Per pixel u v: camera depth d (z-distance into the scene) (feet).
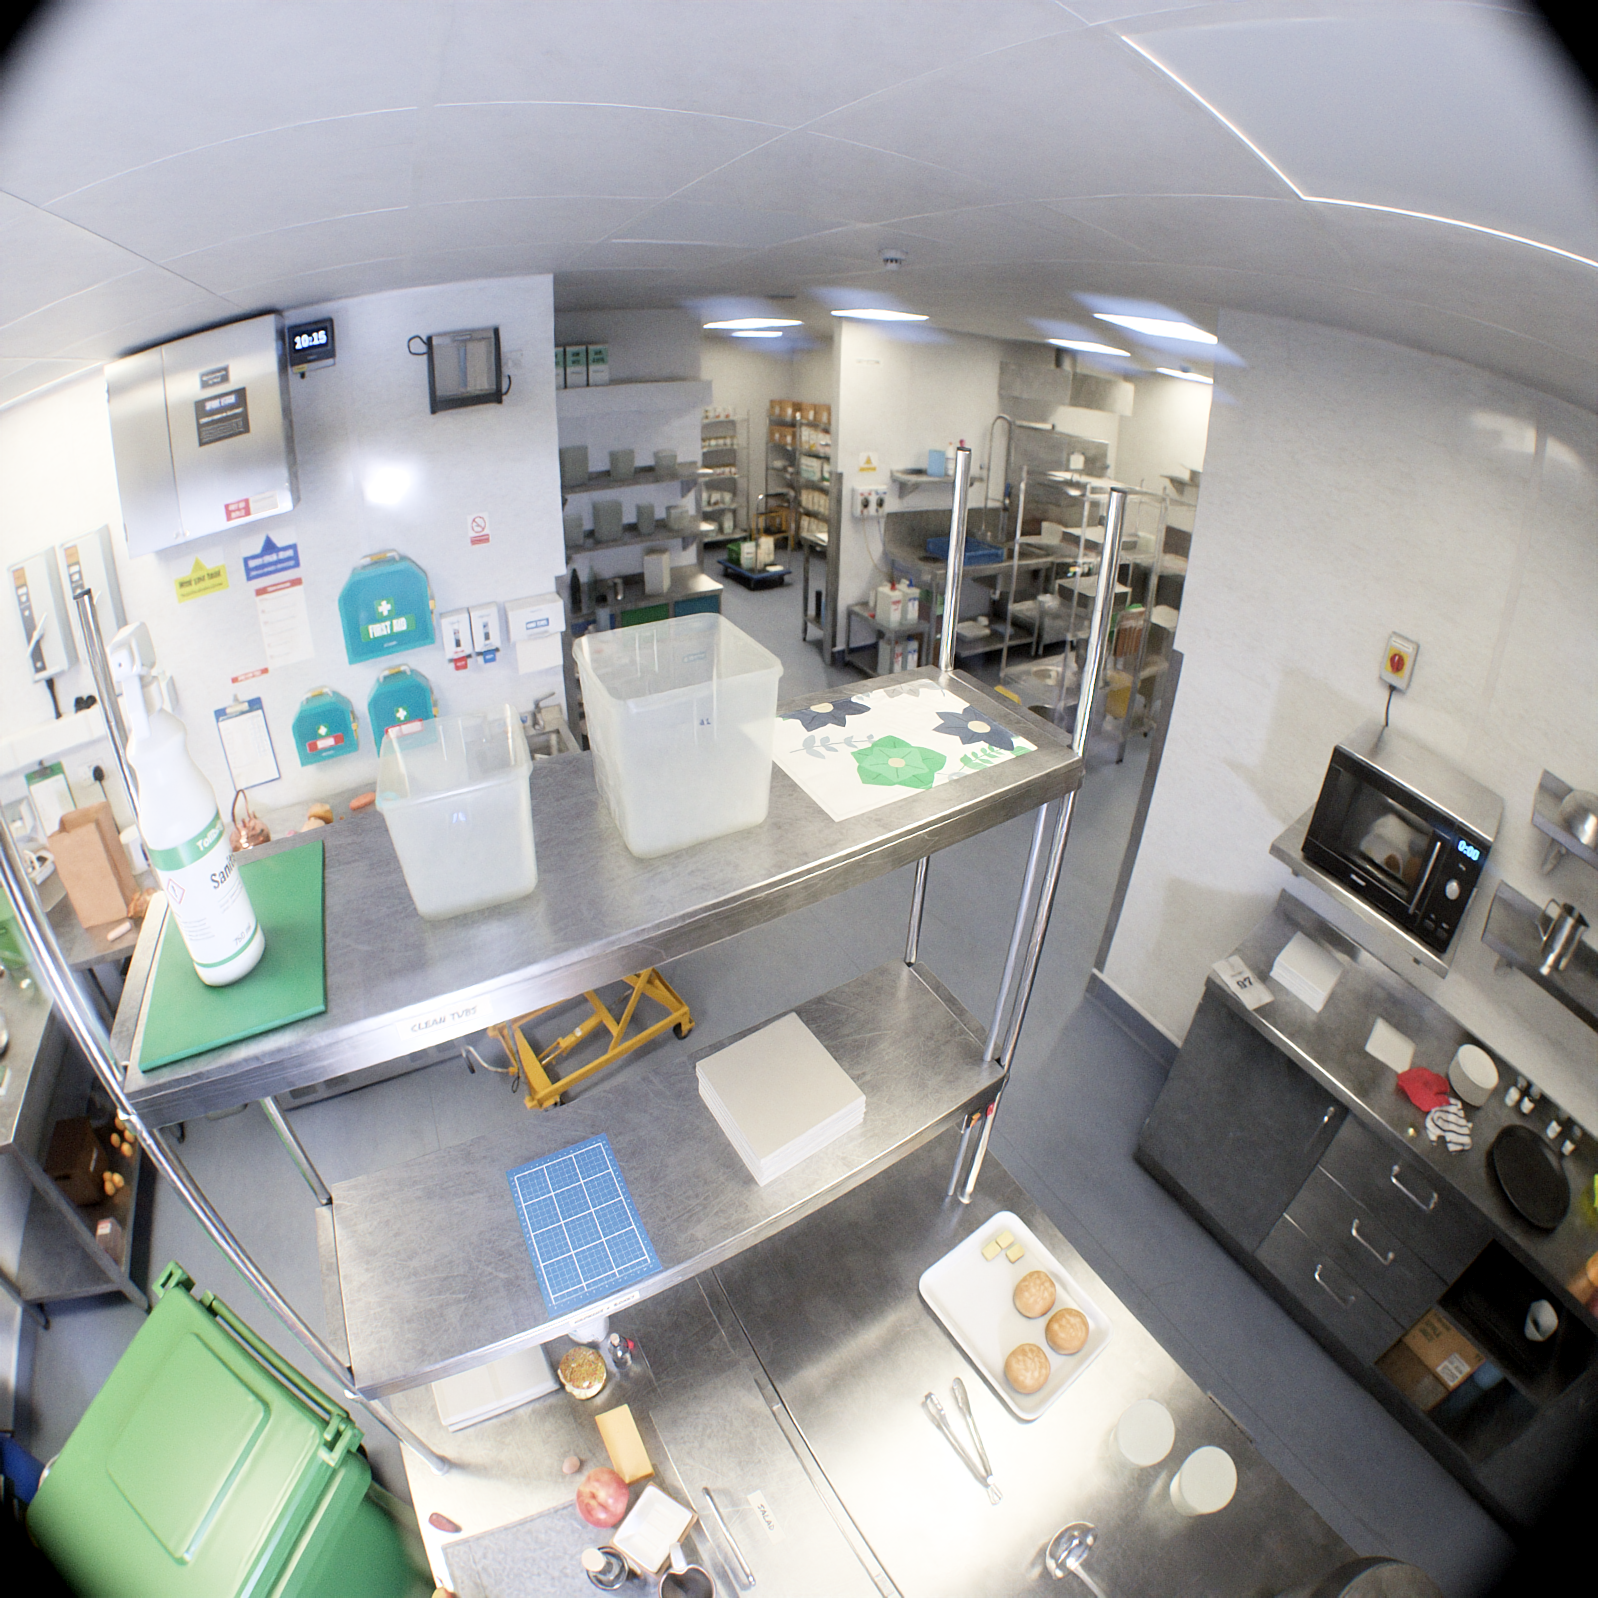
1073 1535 2.410
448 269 6.265
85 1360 3.948
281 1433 2.446
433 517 8.270
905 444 18.963
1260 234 3.221
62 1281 4.128
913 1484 2.961
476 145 2.797
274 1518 2.034
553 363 8.312
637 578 16.436
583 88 2.326
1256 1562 2.153
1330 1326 4.970
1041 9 1.527
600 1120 3.553
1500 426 3.775
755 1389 3.362
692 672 16.698
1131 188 3.177
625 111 2.659
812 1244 4.264
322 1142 7.432
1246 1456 2.714
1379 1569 1.387
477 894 2.143
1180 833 8.271
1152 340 11.333
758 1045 3.763
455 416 7.920
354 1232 2.787
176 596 6.637
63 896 6.167
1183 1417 3.034
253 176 2.223
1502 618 4.205
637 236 5.957
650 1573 2.439
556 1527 2.644
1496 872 4.578
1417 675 5.159
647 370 14.629
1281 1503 2.393
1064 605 14.683
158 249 2.562
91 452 5.312
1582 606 3.407
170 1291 2.861
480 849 2.339
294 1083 1.607
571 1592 2.355
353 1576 2.524
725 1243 3.026
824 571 29.132
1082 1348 3.531
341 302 6.550
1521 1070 4.291
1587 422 2.940
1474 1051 4.602
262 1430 2.411
